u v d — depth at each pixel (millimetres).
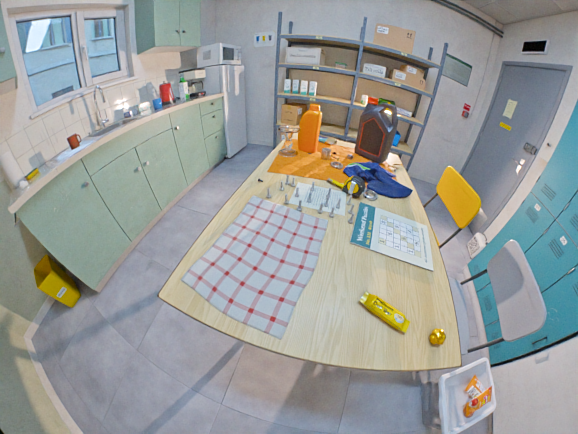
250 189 600
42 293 451
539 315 168
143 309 817
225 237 439
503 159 1096
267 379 667
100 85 757
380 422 463
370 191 629
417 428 383
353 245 451
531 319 192
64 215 503
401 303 330
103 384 369
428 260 412
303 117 763
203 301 311
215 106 1678
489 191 1322
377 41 1215
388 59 1509
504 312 319
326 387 645
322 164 773
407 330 282
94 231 728
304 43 1621
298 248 433
